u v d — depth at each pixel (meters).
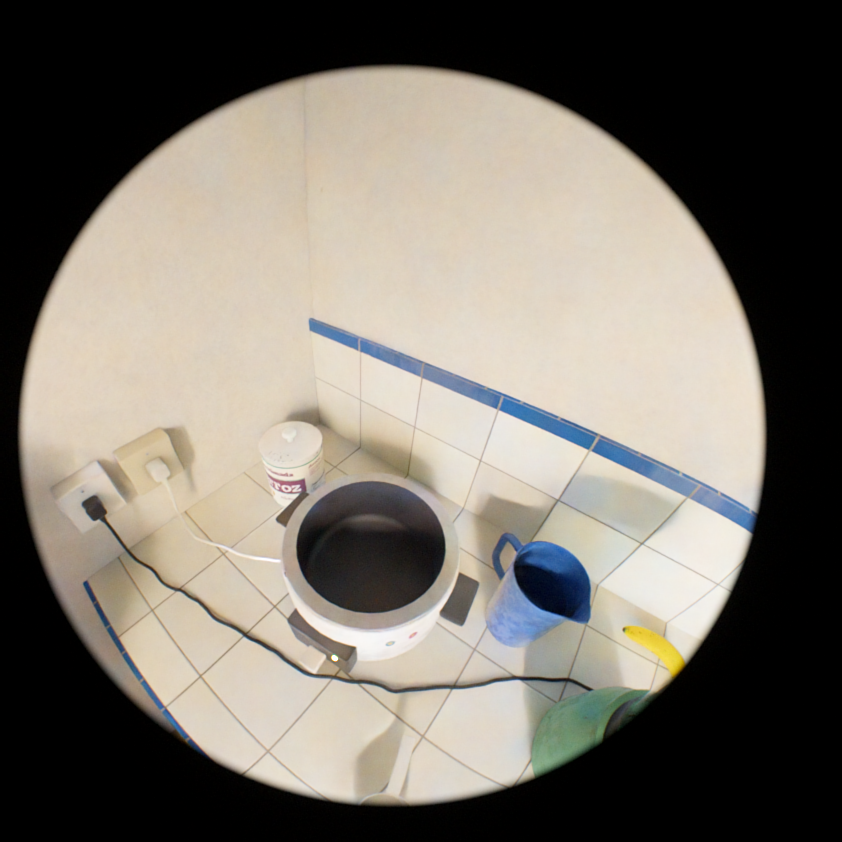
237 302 0.548
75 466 0.432
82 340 0.377
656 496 0.432
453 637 0.503
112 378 0.433
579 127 0.280
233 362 0.596
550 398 0.473
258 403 0.690
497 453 0.574
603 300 0.367
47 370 0.351
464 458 0.629
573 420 0.467
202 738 0.358
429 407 0.617
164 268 0.426
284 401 0.750
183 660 0.438
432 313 0.521
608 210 0.315
